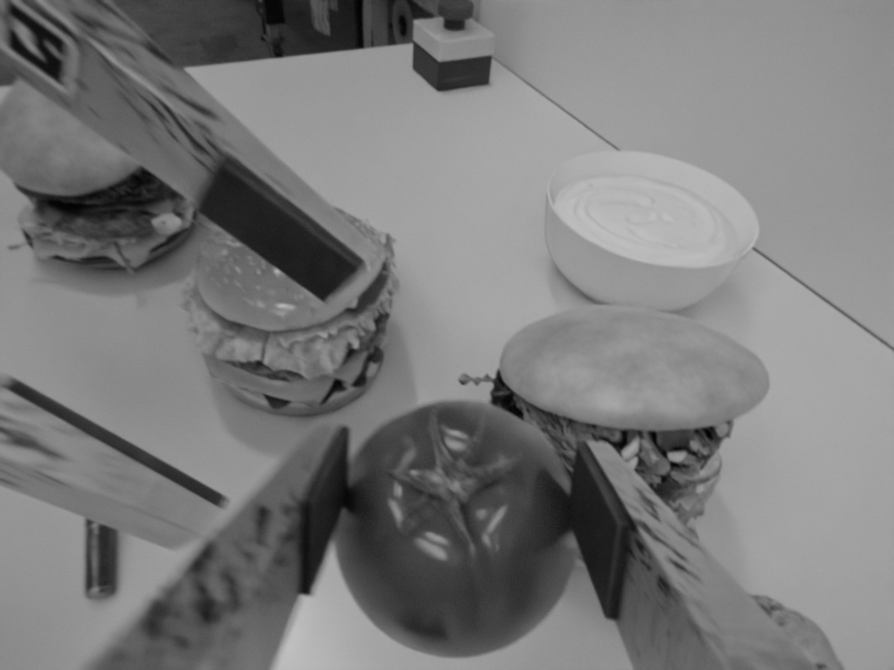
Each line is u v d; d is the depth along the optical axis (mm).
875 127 387
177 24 3132
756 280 460
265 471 314
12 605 260
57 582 268
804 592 288
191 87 106
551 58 650
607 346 236
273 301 286
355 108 623
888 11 364
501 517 110
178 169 114
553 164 568
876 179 395
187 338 377
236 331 295
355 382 339
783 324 426
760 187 470
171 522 80
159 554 280
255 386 316
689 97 506
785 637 67
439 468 120
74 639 252
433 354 382
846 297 434
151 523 82
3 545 278
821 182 427
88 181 362
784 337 416
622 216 407
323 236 113
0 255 421
